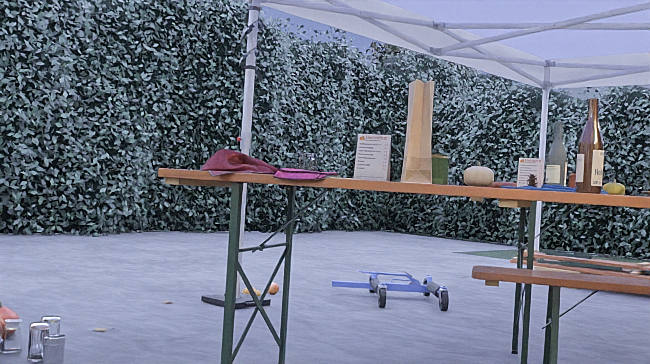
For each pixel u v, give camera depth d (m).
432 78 13.389
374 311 4.444
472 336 3.860
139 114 8.876
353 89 12.144
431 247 9.761
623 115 10.103
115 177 8.493
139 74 8.889
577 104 10.723
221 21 9.758
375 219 12.620
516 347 3.518
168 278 5.302
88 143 8.166
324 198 10.913
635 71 6.600
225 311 2.261
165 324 3.679
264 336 3.541
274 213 10.590
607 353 3.641
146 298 4.403
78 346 3.113
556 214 10.248
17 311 3.774
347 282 5.065
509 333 4.007
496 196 1.971
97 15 8.726
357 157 2.332
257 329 3.696
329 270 6.404
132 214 9.066
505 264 7.961
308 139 10.545
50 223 8.147
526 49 6.850
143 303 4.229
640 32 6.260
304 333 3.670
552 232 10.541
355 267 6.765
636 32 6.276
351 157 11.988
